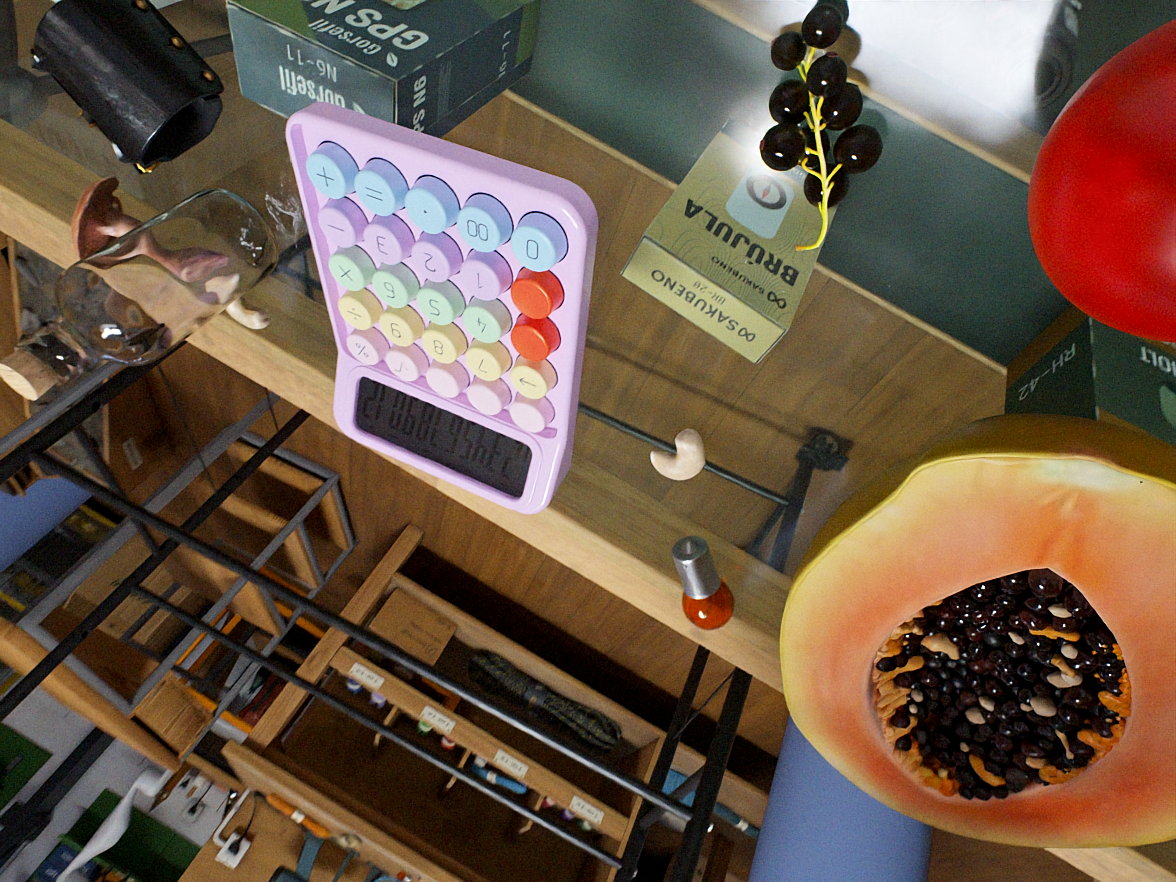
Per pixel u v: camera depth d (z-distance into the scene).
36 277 2.361
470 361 0.257
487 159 0.205
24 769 3.648
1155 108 0.098
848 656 0.198
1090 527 0.134
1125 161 0.101
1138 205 0.100
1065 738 0.187
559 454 0.273
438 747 2.484
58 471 1.106
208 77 0.227
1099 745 0.178
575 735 2.465
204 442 2.859
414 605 2.453
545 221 0.205
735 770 2.815
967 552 0.152
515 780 2.407
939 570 0.160
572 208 0.196
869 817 1.881
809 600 0.188
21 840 3.339
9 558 3.304
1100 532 0.134
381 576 2.406
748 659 0.347
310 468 2.534
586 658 2.694
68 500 3.475
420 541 2.574
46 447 1.138
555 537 0.346
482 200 0.209
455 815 2.380
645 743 2.481
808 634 0.200
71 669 1.701
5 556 3.273
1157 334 0.114
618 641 2.477
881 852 1.830
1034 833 0.221
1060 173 0.111
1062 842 0.217
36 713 3.803
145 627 3.787
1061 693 0.180
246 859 2.388
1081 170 0.107
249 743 2.019
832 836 1.861
